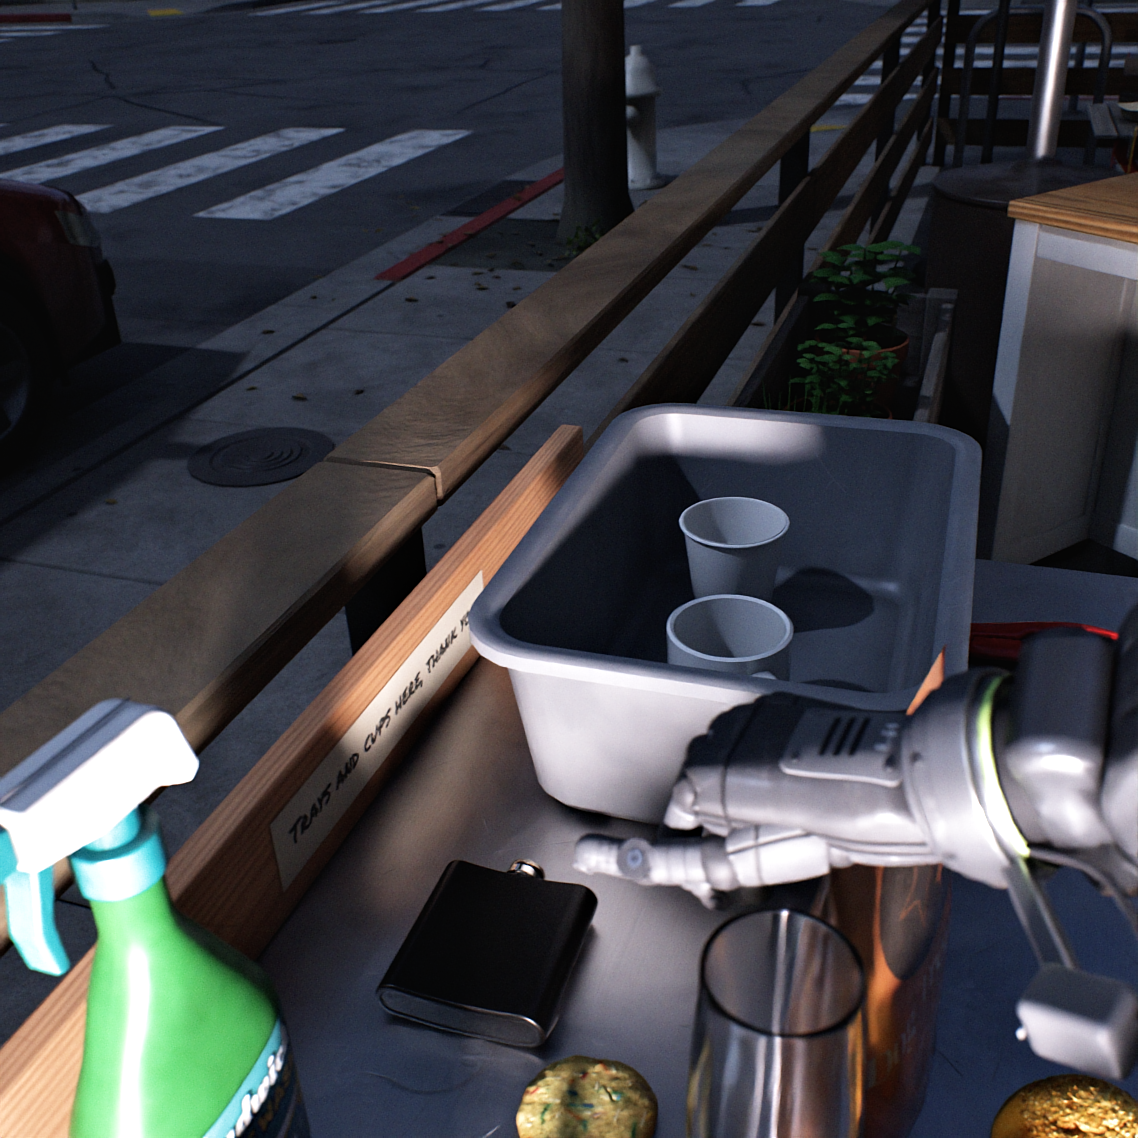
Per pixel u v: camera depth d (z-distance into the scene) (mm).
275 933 685
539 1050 610
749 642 820
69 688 752
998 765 343
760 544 876
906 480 954
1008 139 6517
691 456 1005
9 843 373
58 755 400
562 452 1058
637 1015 626
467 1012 610
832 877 440
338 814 739
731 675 651
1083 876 701
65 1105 529
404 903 704
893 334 2097
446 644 865
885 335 2096
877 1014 486
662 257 1618
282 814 675
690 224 1759
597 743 719
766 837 384
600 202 5444
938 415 2138
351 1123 577
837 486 974
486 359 1268
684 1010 628
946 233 2552
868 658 903
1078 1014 292
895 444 947
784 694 432
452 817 769
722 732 412
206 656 778
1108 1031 285
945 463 924
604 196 5432
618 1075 584
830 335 2111
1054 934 318
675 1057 603
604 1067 588
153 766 429
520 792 788
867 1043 487
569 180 5462
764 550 885
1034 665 347
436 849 744
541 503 1022
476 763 817
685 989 640
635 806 740
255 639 794
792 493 988
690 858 397
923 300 2287
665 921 683
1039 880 345
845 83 3080
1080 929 665
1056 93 2451
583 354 1352
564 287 1496
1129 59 4337
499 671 914
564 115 5361
